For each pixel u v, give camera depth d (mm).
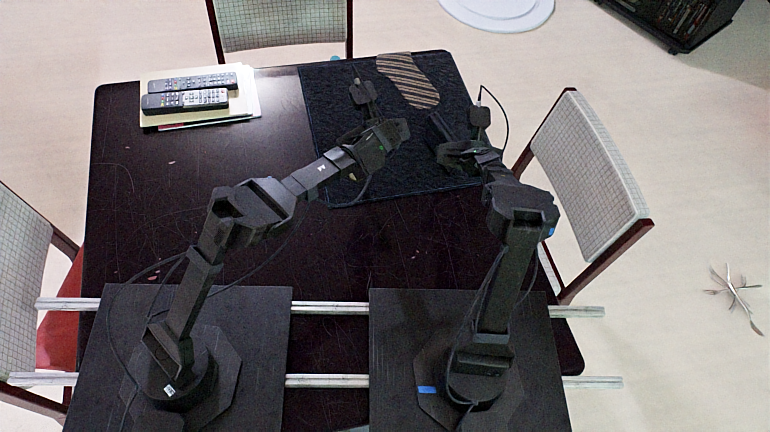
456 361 951
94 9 2496
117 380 1017
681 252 1990
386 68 1565
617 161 1341
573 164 1467
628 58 2575
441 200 1331
